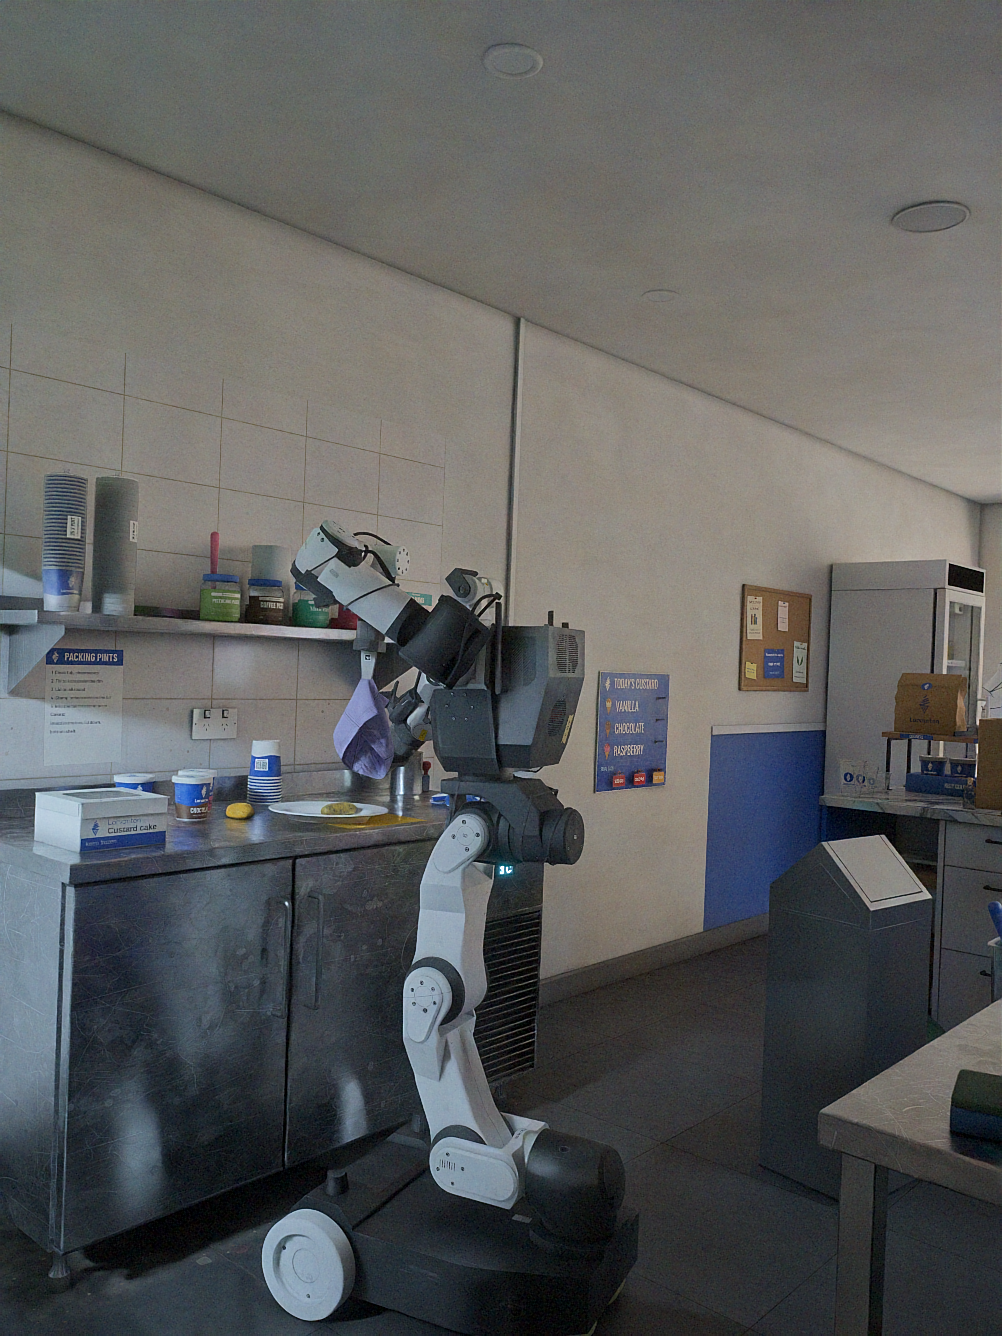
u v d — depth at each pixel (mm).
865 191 2859
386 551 2325
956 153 2636
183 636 3011
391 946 2760
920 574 5650
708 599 5054
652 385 4658
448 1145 2236
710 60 2276
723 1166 2902
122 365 2850
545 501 4153
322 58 2324
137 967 2233
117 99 2529
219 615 2807
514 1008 3130
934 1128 1032
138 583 2905
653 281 3576
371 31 2218
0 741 2647
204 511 3048
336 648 3416
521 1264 2080
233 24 2211
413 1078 2833
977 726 3865
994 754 3517
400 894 2777
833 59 2255
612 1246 2152
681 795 4938
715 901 5192
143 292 2888
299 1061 2553
